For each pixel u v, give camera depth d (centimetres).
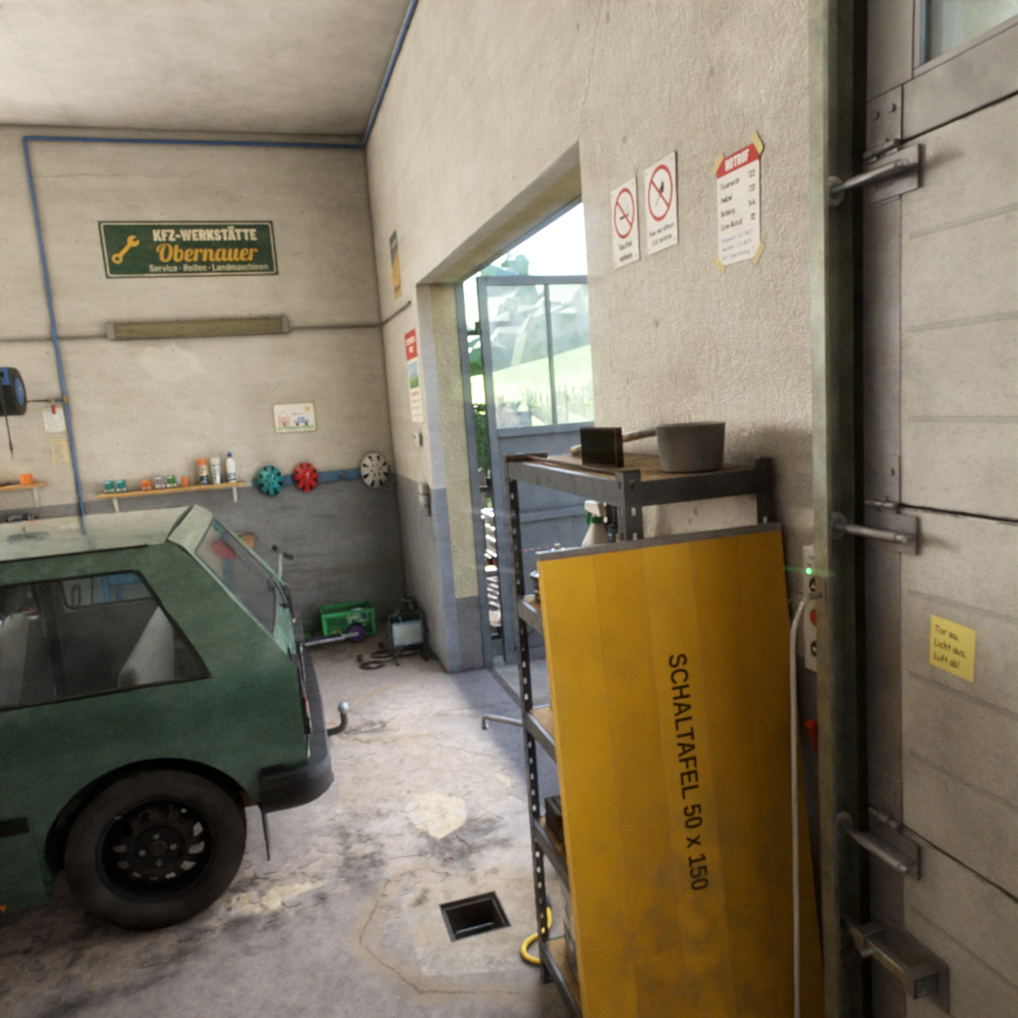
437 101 387.4
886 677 127.0
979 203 102.2
